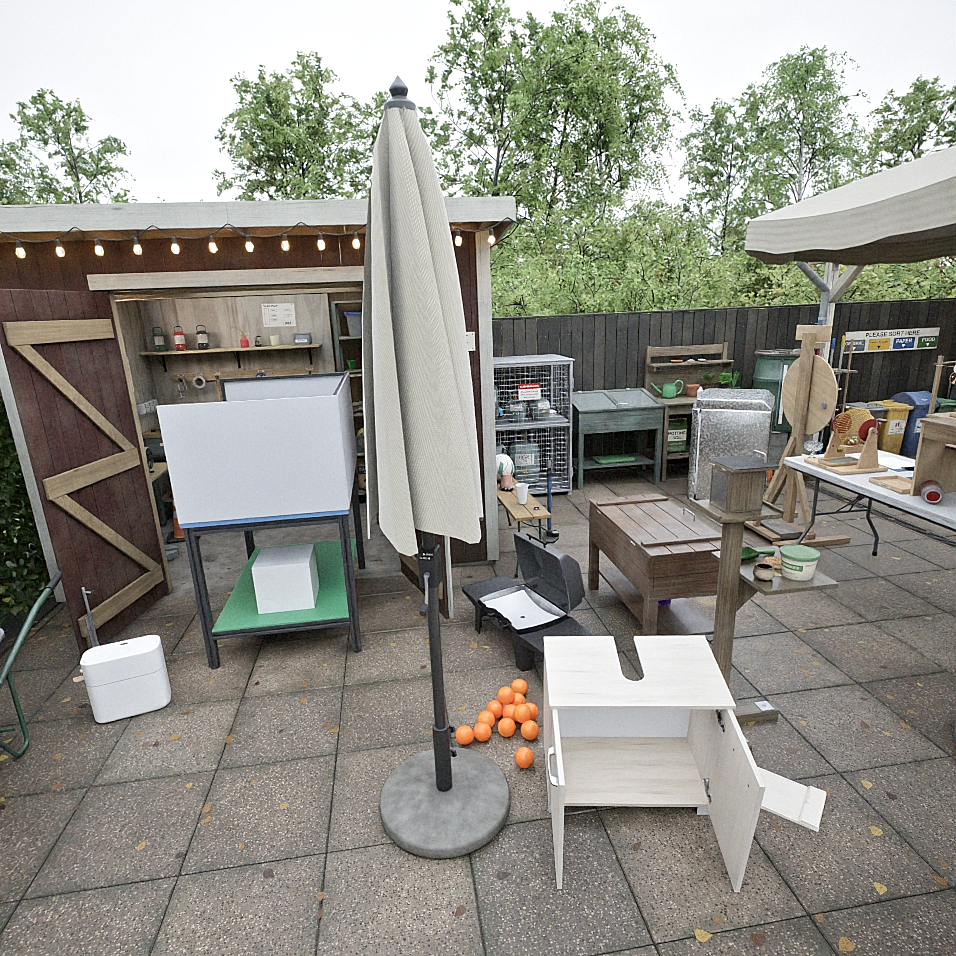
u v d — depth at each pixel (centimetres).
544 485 612.5
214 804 235.3
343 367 589.4
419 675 313.1
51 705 300.9
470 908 190.4
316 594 351.0
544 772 244.6
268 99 2008.2
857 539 461.9
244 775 249.6
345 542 318.5
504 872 201.8
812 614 356.6
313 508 308.1
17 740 276.4
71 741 274.3
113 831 224.9
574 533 497.5
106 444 352.6
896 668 302.4
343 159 2145.2
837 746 252.1
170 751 265.3
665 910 187.3
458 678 309.0
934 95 2040.8
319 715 285.1
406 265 164.8
